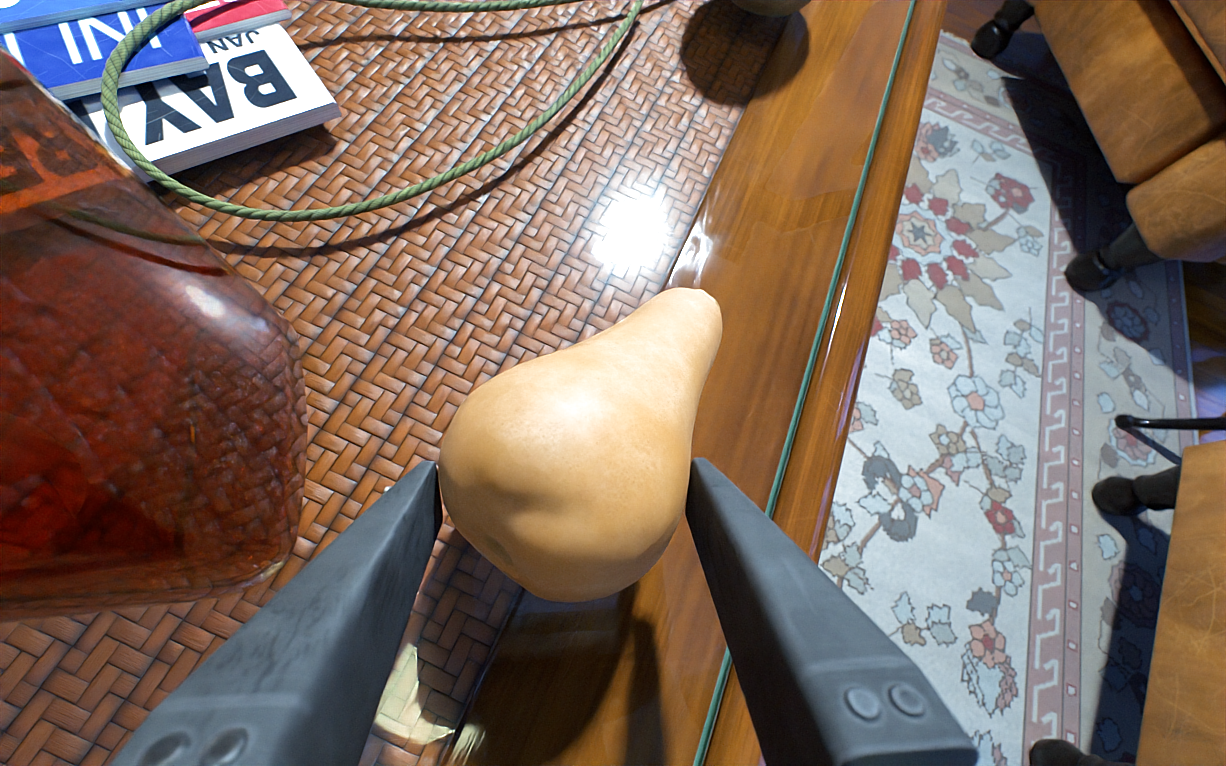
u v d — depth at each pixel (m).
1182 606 0.574
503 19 0.258
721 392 0.195
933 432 0.794
